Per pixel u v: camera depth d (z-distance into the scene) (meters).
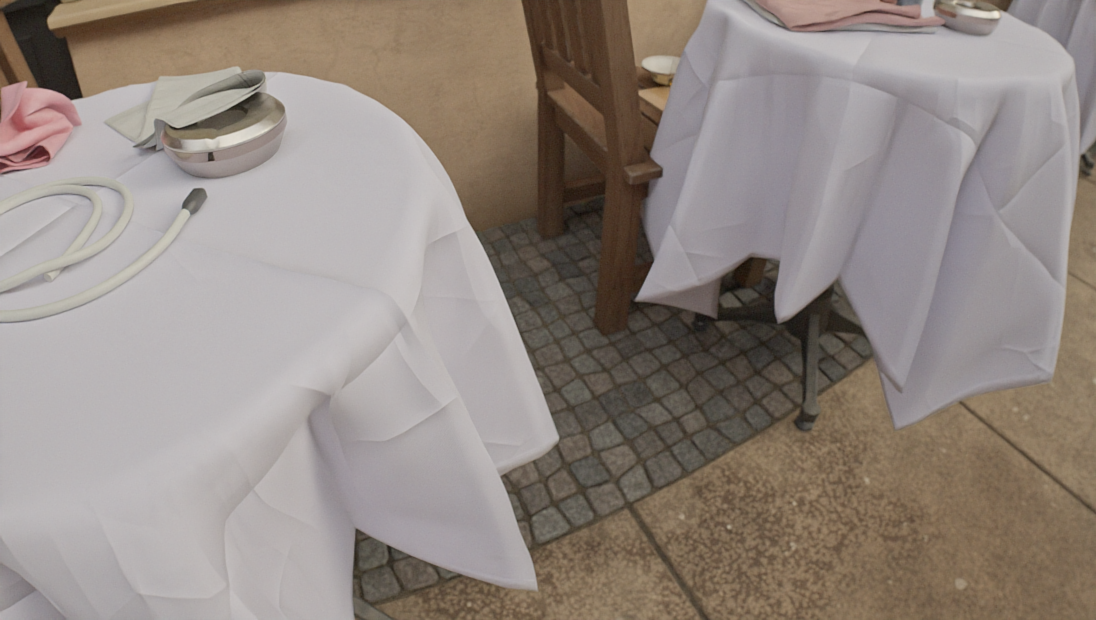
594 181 1.505
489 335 0.500
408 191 0.413
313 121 0.548
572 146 1.595
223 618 0.193
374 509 0.407
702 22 0.870
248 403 0.239
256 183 0.442
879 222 0.656
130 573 0.180
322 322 0.291
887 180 0.634
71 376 0.250
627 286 1.132
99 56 1.071
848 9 0.715
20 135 0.485
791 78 0.685
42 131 0.504
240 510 0.242
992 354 0.608
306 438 0.300
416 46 1.325
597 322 1.200
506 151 1.520
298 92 0.618
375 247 0.354
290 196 0.421
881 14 0.696
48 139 0.496
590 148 1.191
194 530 0.203
